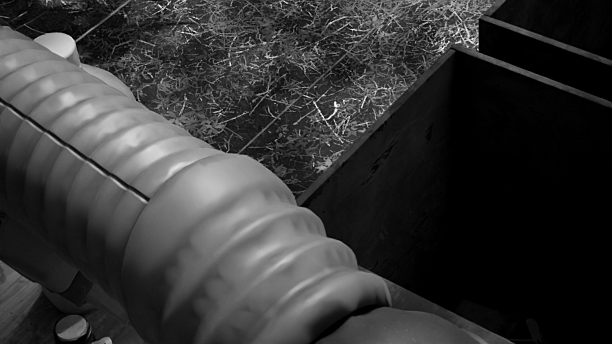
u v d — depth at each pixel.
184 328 0.469
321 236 0.484
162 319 0.476
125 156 0.515
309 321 0.448
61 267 0.744
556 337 1.895
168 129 0.530
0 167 0.563
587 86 1.723
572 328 1.898
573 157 1.707
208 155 0.503
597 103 1.630
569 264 1.826
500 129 1.765
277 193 0.493
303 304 0.450
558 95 1.664
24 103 0.561
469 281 1.991
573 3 1.997
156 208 0.478
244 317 0.455
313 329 0.448
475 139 1.808
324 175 1.583
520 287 1.922
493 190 1.842
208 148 0.511
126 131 0.522
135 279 0.479
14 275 1.154
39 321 1.111
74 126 0.539
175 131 0.533
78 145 0.527
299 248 0.465
